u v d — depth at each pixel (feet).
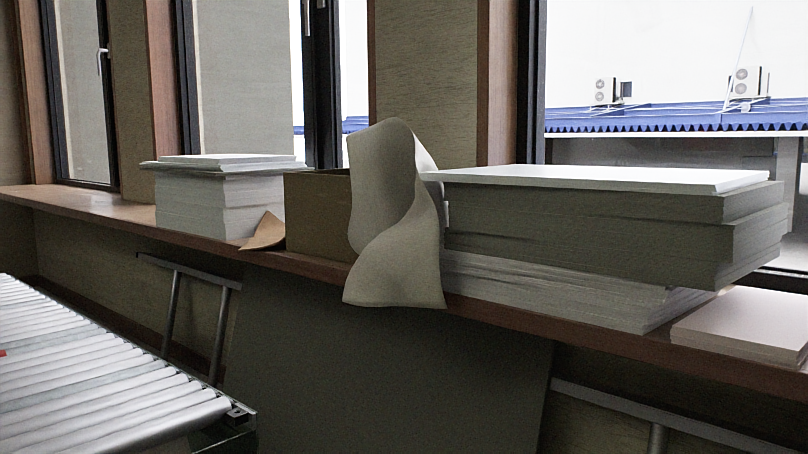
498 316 3.127
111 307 9.364
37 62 11.186
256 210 5.291
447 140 4.376
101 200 8.426
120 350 3.076
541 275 2.943
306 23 5.603
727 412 3.246
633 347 2.639
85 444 2.108
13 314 3.679
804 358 2.292
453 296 3.325
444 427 4.178
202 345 7.390
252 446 2.413
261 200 5.309
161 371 2.761
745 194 2.563
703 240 2.433
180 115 7.824
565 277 2.867
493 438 3.907
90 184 10.320
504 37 4.152
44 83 11.298
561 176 2.899
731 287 3.401
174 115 7.812
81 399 2.507
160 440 2.254
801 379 2.208
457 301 3.309
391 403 4.535
